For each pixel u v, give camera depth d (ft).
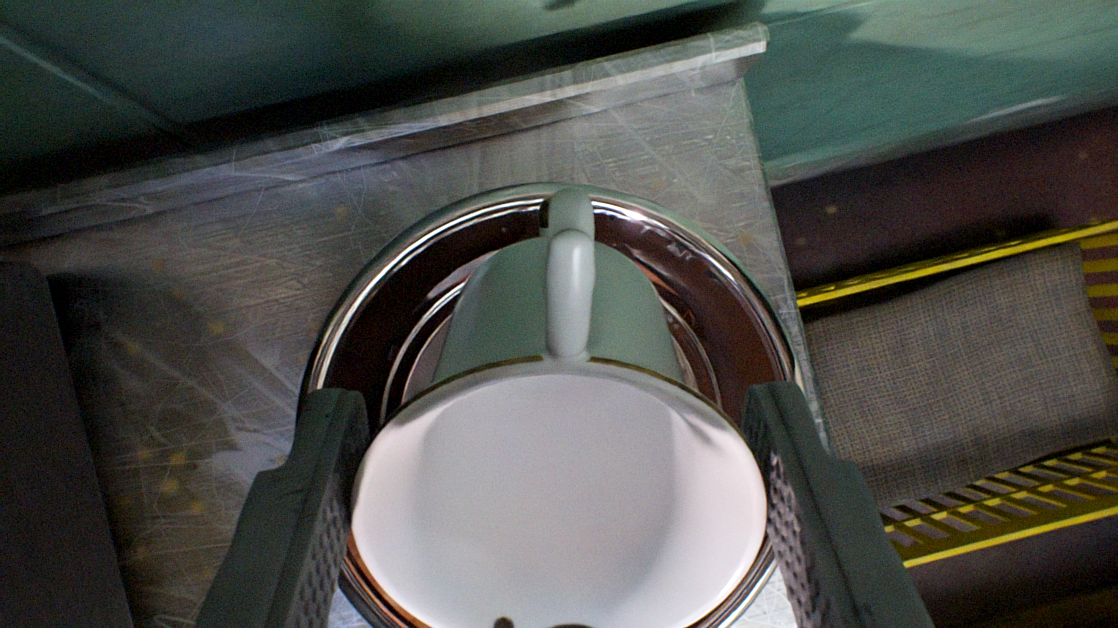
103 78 0.866
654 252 1.070
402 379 1.133
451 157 1.152
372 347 1.060
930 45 1.669
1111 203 4.007
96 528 1.028
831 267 3.929
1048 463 3.847
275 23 0.832
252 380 1.136
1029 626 3.772
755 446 0.573
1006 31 1.717
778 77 1.616
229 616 0.413
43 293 1.038
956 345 3.576
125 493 1.126
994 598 3.965
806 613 0.462
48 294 1.050
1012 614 3.918
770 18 1.220
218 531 1.132
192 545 1.130
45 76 0.830
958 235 3.964
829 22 1.319
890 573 0.435
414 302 1.076
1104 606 3.926
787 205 3.917
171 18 0.770
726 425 0.486
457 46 1.018
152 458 1.128
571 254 0.406
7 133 0.954
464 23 0.951
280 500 0.478
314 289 1.141
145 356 1.128
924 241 3.954
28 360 0.971
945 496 3.721
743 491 0.523
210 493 1.132
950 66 1.946
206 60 0.882
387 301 1.044
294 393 1.139
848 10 1.279
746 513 0.532
